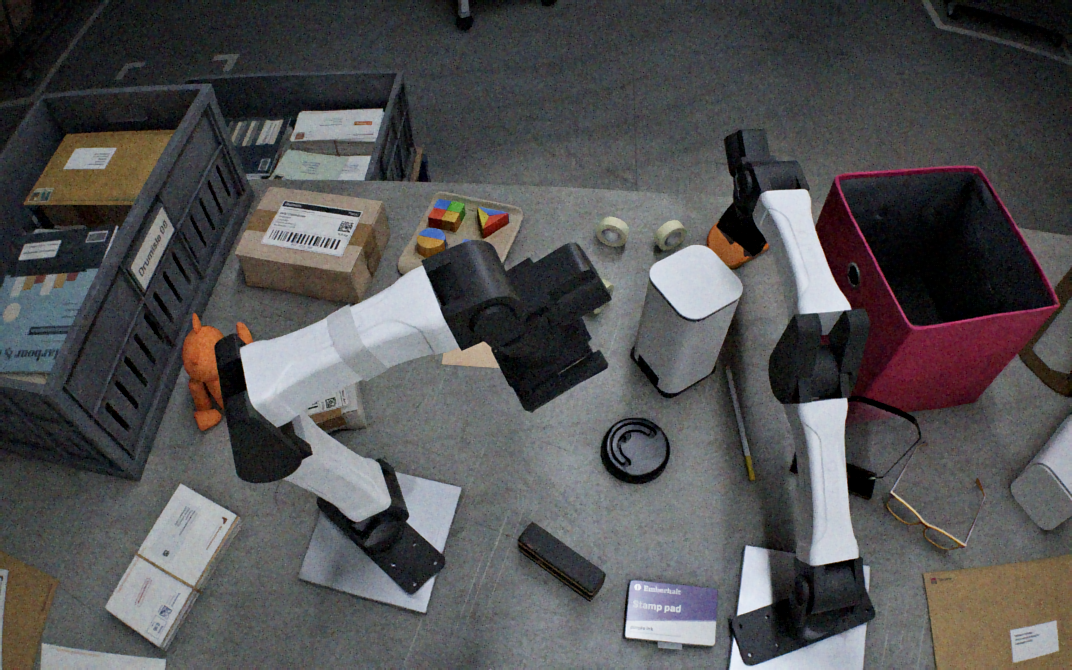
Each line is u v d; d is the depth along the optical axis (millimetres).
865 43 2953
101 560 987
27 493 1040
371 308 624
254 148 1739
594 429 1109
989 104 2766
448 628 951
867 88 2773
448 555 1006
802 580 841
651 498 1049
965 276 1111
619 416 1121
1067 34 2973
